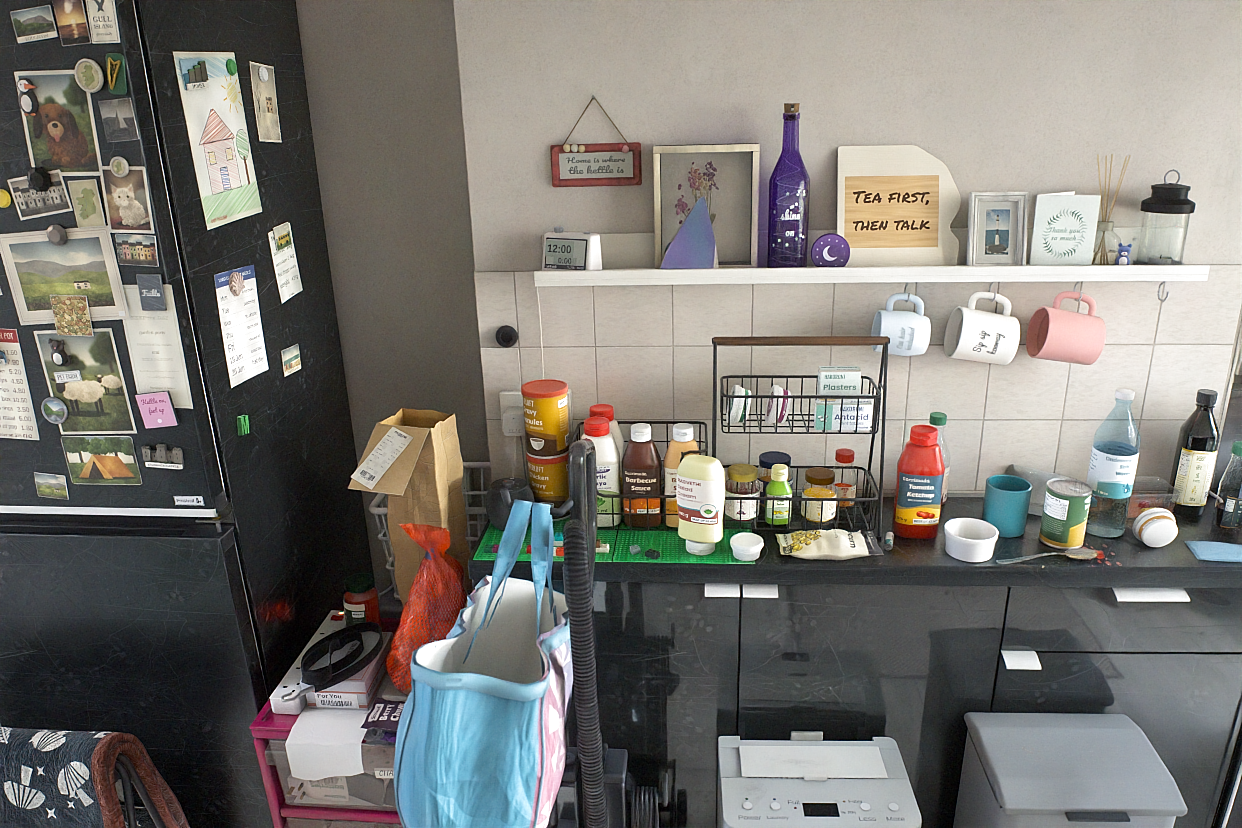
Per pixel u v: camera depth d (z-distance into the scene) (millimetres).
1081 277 1530
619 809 1480
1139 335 1660
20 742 1538
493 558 1615
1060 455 1757
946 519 1706
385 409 2230
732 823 1465
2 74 1328
